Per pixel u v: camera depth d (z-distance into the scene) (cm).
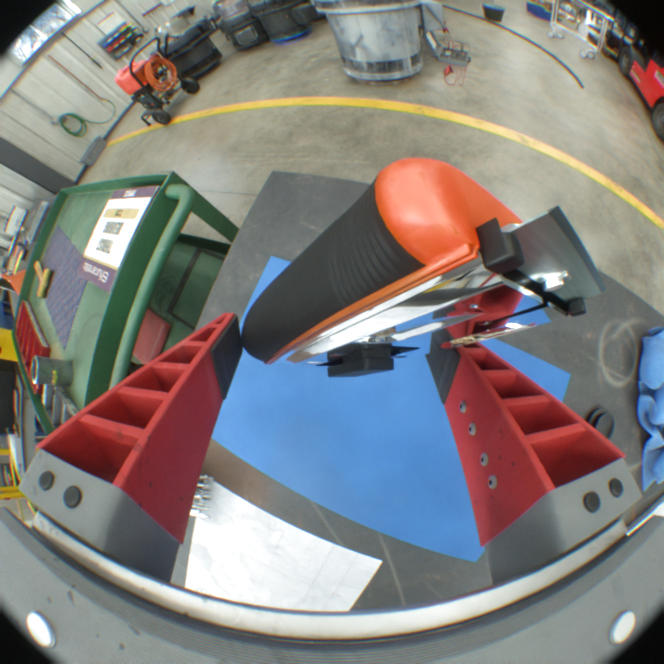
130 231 36.0
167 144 186.4
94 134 238.3
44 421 40.7
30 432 63.3
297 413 25.4
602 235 90.5
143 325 81.2
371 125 132.7
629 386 17.1
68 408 37.9
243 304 29.2
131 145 216.0
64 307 47.7
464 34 134.3
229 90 181.5
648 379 14.2
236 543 25.0
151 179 38.9
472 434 6.2
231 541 25.2
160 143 191.6
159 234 38.8
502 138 112.0
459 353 7.5
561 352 20.4
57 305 49.6
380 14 75.9
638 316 17.6
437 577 19.4
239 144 156.2
